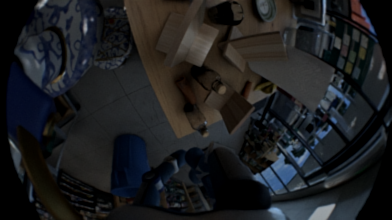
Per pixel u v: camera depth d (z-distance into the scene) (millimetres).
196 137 2038
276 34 116
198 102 305
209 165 56
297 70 155
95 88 813
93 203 1372
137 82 1017
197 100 299
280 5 186
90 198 1465
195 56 182
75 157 1057
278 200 2582
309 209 758
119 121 1171
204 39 167
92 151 1198
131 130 1333
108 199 2129
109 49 532
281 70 192
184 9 150
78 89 697
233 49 205
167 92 247
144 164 1159
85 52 143
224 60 255
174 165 108
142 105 1198
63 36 75
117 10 393
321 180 982
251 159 3560
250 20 204
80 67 153
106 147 1294
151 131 1495
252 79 340
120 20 450
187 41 107
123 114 1146
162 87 235
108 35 437
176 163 111
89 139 1068
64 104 541
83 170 1310
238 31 207
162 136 1651
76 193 1098
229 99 299
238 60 221
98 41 162
